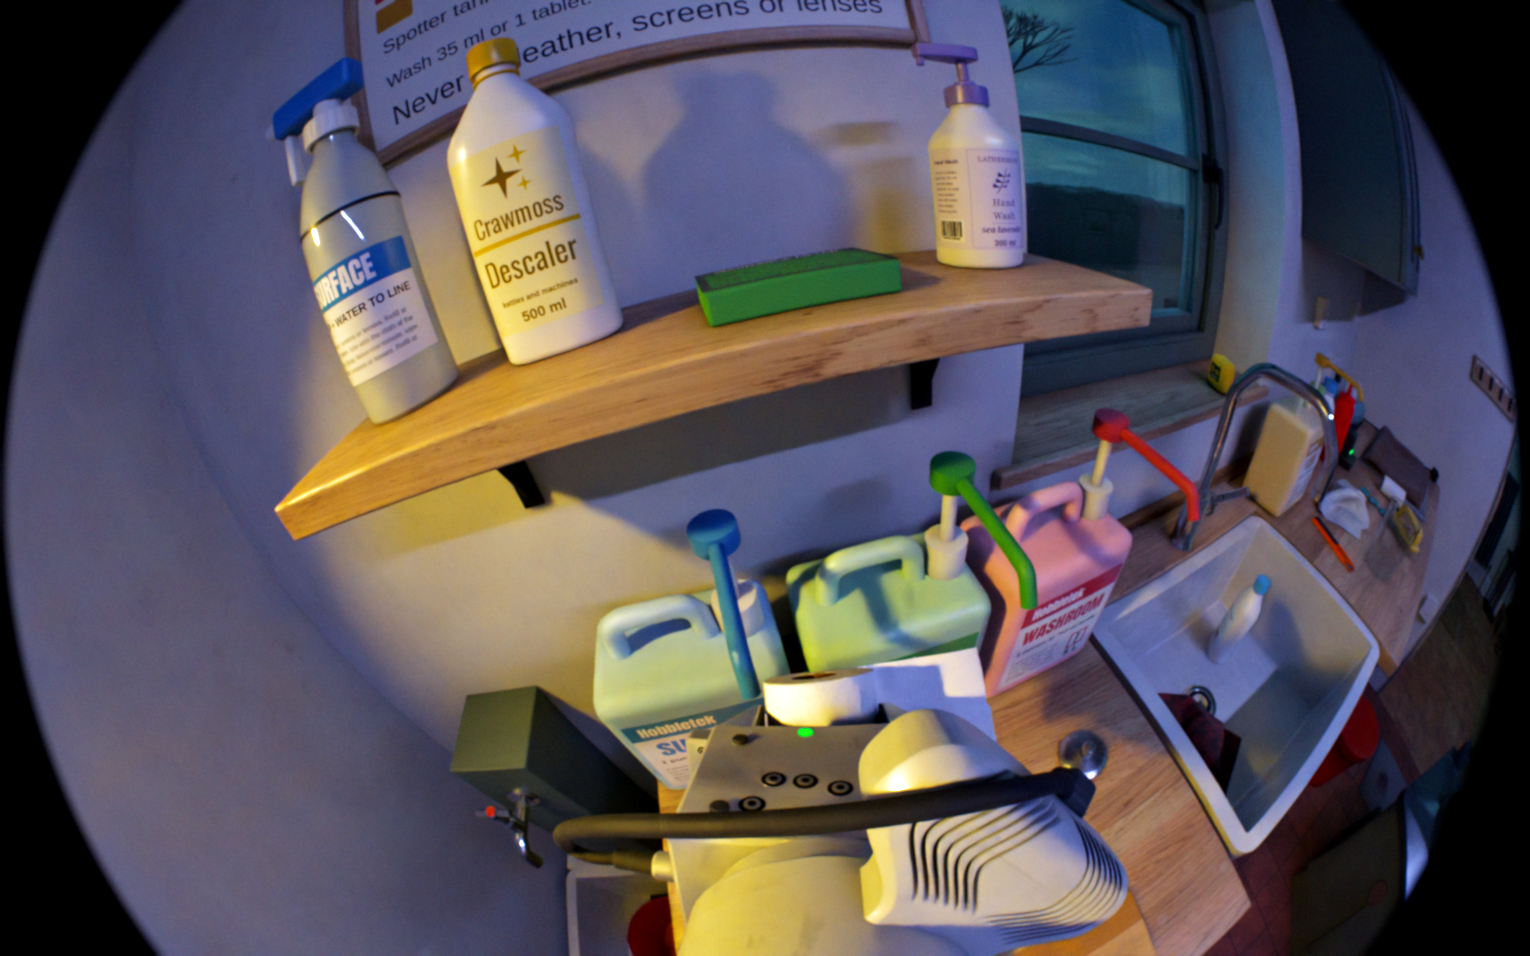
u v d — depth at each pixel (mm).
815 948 59
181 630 216
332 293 188
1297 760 271
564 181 210
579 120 267
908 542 398
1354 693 237
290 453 340
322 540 406
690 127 289
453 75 209
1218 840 244
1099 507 418
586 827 74
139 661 133
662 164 303
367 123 202
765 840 103
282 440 330
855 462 495
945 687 252
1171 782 336
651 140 290
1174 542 603
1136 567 599
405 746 580
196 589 257
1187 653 648
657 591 544
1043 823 63
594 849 734
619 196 310
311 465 356
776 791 126
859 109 298
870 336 209
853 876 79
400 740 574
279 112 113
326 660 473
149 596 174
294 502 185
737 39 243
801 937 62
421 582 470
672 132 289
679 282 360
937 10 242
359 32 144
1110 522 422
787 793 125
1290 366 588
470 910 508
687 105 278
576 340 260
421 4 154
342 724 458
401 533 429
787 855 95
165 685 164
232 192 170
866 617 400
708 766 142
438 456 197
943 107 301
